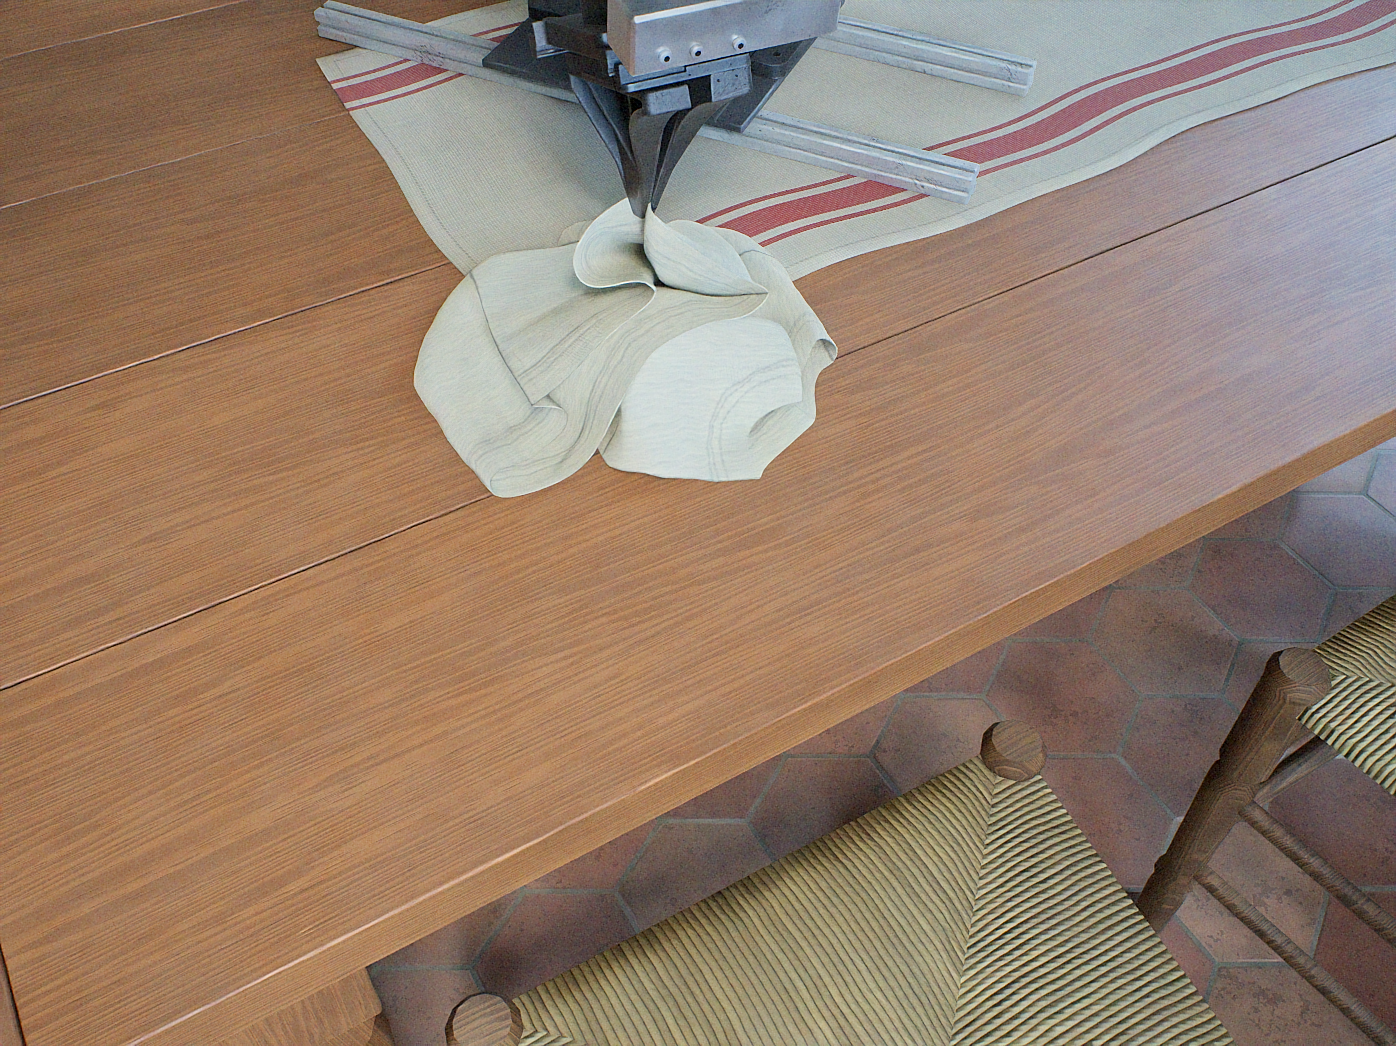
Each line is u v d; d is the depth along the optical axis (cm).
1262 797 119.5
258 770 56.6
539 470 68.4
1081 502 67.9
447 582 63.7
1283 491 72.5
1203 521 69.3
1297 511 171.4
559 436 70.1
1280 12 102.8
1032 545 65.9
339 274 79.3
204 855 53.9
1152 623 158.8
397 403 71.9
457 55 93.4
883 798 142.3
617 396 66.5
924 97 93.6
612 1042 80.0
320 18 96.3
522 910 133.1
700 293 72.1
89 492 67.2
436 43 93.5
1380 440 75.1
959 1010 82.3
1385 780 95.0
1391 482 175.2
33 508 66.4
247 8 100.7
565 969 129.1
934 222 83.6
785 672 60.5
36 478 67.8
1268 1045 125.4
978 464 69.6
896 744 146.9
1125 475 69.2
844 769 144.6
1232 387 73.9
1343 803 142.9
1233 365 75.2
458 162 87.1
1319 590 162.7
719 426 69.7
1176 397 73.3
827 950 83.6
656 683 60.0
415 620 62.1
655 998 81.6
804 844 138.5
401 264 80.0
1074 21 101.3
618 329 67.9
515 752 57.4
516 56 91.1
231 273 79.2
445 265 80.1
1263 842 139.6
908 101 93.2
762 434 70.5
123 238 81.3
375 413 71.4
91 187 84.8
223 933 51.7
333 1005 65.4
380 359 74.3
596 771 56.9
